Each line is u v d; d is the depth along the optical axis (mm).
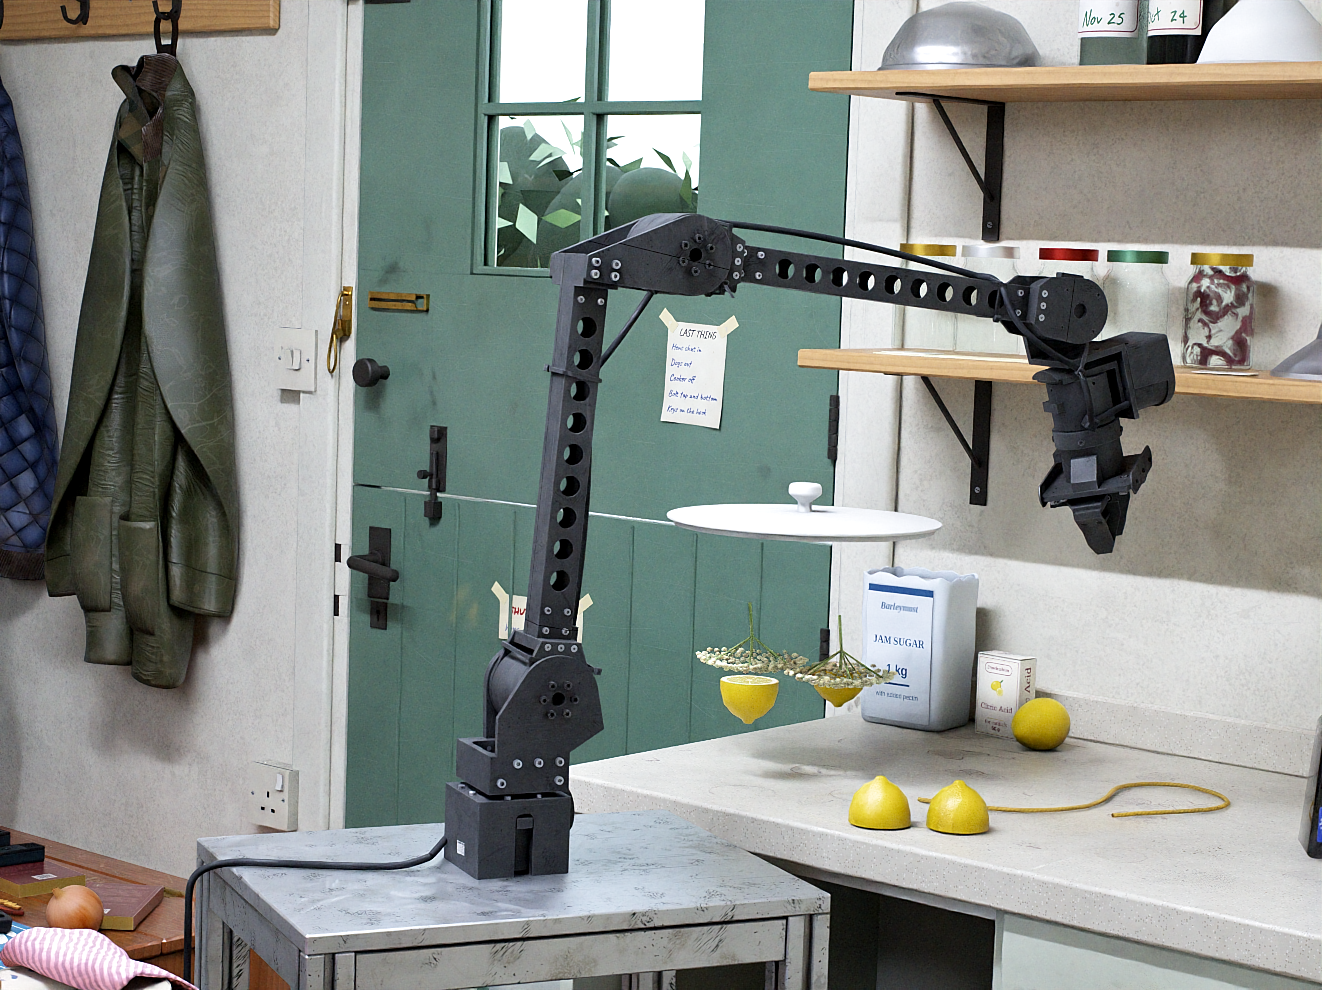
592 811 2589
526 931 2074
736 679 2600
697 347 3241
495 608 3496
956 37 2755
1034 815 2489
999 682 2878
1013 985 2286
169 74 3797
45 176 4098
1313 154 2688
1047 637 2928
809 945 2188
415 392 3576
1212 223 2768
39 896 3783
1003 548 2960
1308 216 2696
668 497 3286
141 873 3939
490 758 2187
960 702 2926
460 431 3522
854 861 2379
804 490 2623
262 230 3766
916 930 3029
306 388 3682
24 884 3775
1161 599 2831
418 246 3557
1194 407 2792
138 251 3834
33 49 4101
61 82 4058
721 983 2848
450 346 3527
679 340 3260
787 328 3149
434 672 3579
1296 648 2729
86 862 3995
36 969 1854
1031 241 2917
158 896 3755
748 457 3198
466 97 3483
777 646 3184
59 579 3945
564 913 2092
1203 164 2772
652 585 3311
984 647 2985
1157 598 2834
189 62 3854
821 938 2184
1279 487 2732
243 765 3854
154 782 3994
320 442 3678
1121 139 2835
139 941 3563
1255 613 2758
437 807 3589
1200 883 2239
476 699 3528
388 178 3589
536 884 2183
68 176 4059
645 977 2459
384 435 3620
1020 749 2822
